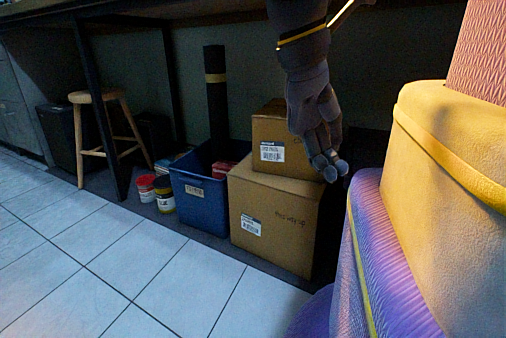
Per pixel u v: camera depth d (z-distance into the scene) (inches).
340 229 39.38
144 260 35.16
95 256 36.14
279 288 30.42
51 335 26.22
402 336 6.58
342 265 14.58
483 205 5.46
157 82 62.26
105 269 33.94
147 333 26.10
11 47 53.89
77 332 26.41
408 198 9.22
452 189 6.50
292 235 29.86
